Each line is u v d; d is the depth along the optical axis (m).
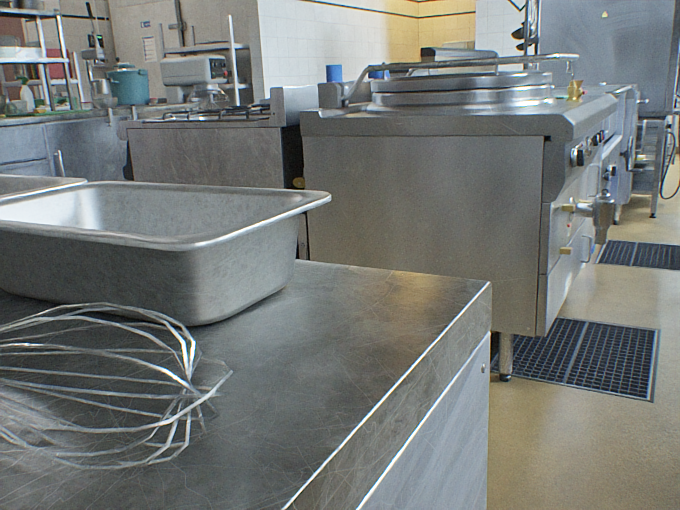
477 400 0.439
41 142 3.914
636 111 3.816
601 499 1.492
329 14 7.314
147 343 0.362
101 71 7.626
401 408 0.307
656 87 3.935
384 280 0.452
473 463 0.446
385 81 2.103
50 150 4.002
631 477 1.566
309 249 2.304
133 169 2.716
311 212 2.250
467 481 0.435
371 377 0.307
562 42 4.133
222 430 0.267
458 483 0.415
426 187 2.001
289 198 0.459
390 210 2.088
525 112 1.854
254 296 0.404
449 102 1.975
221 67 5.409
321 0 7.128
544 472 1.603
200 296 0.367
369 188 2.105
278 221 0.385
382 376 0.307
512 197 1.871
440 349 0.353
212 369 0.325
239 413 0.280
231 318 0.394
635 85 3.818
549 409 1.898
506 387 2.044
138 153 2.674
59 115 3.998
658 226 3.951
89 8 4.368
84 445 0.261
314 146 2.168
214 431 0.266
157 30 7.219
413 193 2.029
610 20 3.961
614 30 3.965
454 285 0.434
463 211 1.960
